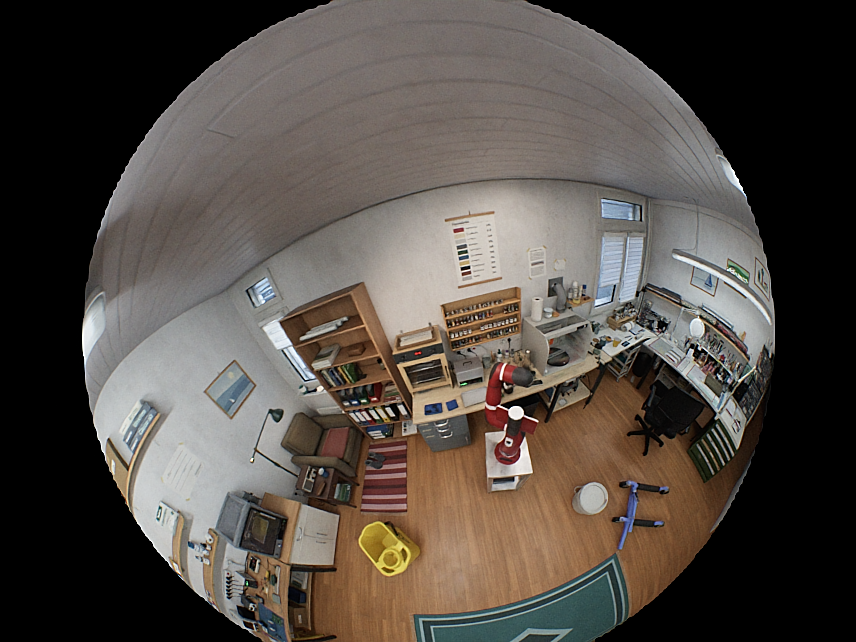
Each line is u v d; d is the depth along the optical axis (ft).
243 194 0.937
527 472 3.131
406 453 6.681
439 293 5.163
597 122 0.605
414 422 4.972
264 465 3.983
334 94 0.434
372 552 2.846
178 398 1.877
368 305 4.740
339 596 1.663
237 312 4.645
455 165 2.313
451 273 4.877
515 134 1.303
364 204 3.325
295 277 4.460
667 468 1.954
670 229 2.763
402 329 5.688
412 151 1.595
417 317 5.511
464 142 1.534
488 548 3.050
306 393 6.480
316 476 4.546
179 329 2.259
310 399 7.213
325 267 4.448
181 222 0.505
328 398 7.205
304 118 0.533
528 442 5.718
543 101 0.600
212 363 3.332
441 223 4.155
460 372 5.301
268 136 0.506
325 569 2.318
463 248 4.517
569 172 2.610
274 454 4.616
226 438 3.049
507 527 3.461
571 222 4.106
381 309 5.276
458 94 0.662
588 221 4.038
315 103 0.444
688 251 2.217
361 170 1.736
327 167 1.346
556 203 3.830
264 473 3.817
